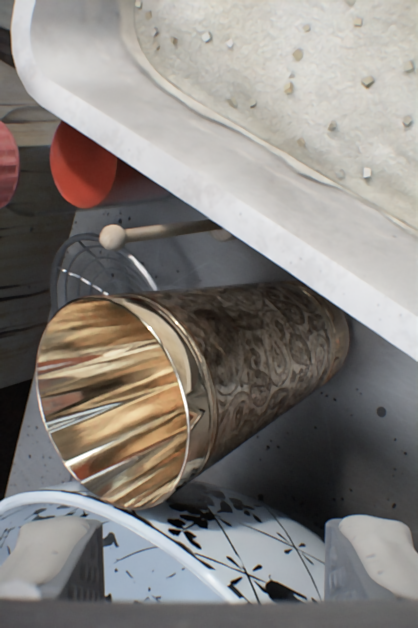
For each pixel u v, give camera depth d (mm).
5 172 363
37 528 120
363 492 423
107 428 366
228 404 311
